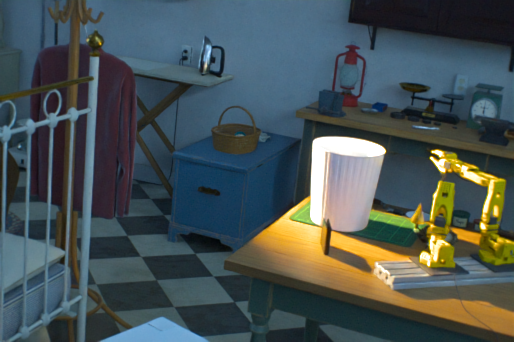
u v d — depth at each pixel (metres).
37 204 5.137
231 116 5.447
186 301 4.064
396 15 4.656
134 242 4.713
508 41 4.457
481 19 4.491
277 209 5.065
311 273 2.581
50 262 3.003
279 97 5.290
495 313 2.439
